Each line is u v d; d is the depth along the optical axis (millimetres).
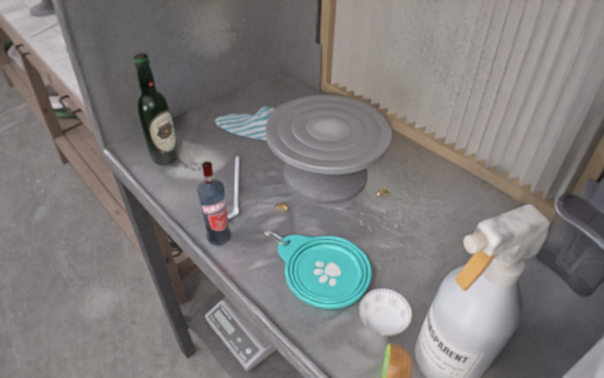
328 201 762
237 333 1254
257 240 702
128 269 1723
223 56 966
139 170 820
